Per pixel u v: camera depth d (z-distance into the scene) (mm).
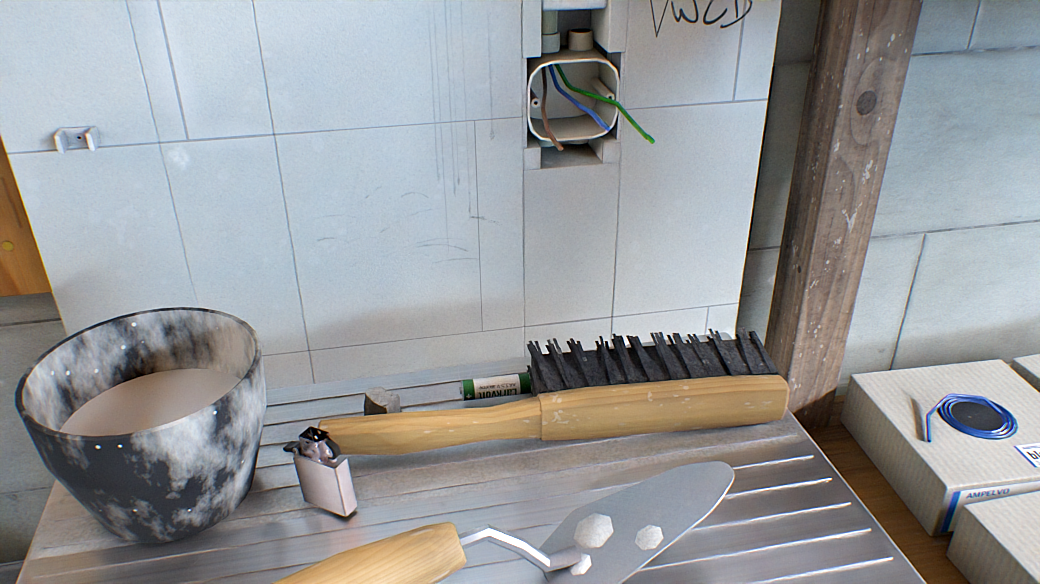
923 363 1038
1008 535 695
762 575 461
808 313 833
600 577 447
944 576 737
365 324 748
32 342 804
